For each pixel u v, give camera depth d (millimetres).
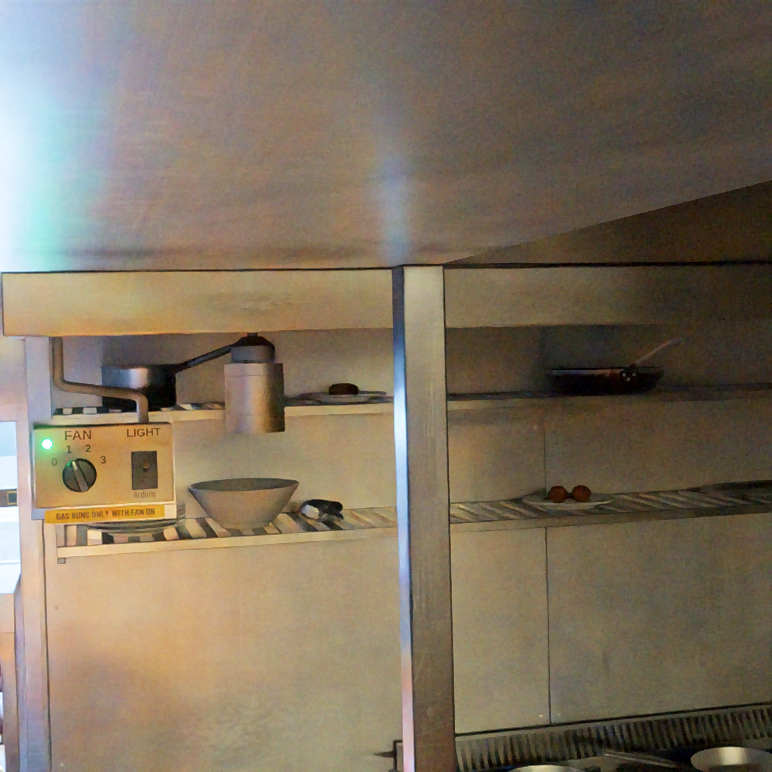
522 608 2545
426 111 267
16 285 1334
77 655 2335
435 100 256
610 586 2591
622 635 2600
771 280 1550
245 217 472
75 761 2339
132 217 462
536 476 2545
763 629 2679
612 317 1500
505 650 2539
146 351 2351
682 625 2633
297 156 326
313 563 2438
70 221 471
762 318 1549
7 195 390
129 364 2344
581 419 2566
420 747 777
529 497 2432
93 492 1539
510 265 2349
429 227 531
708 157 346
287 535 2141
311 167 346
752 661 2674
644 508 2364
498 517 2278
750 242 1548
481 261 1465
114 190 384
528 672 2552
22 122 268
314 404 2309
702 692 2648
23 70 219
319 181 376
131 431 1549
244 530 2392
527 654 2550
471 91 248
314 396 2231
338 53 213
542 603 2555
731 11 192
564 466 2560
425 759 777
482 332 2510
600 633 2588
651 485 2607
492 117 277
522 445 2536
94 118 266
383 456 2467
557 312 1483
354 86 240
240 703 2411
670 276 1517
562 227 547
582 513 2321
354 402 2245
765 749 2575
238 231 527
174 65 218
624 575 2598
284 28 195
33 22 188
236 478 2398
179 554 2375
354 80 235
